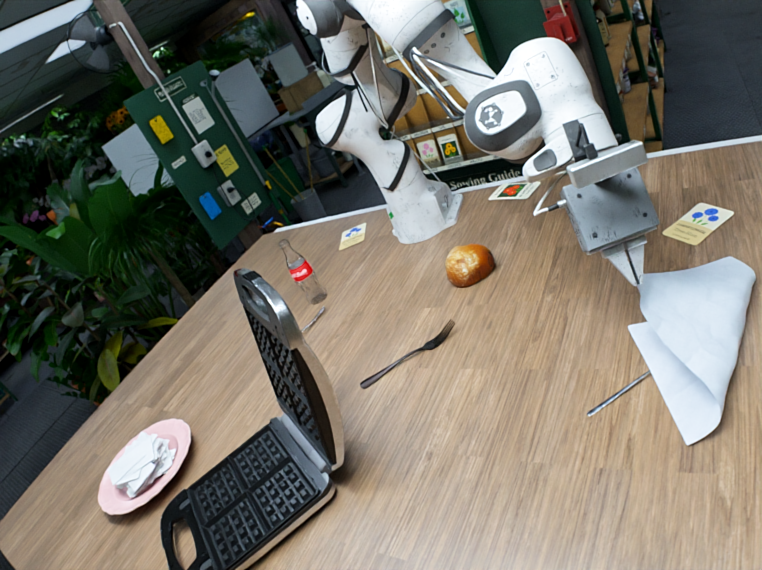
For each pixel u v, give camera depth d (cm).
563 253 94.5
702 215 83.2
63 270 301.1
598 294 81.0
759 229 74.0
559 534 52.4
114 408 127.9
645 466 53.9
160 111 239.0
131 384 135.1
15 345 275.3
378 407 83.5
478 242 112.3
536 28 160.0
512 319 86.1
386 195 122.6
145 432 104.0
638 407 60.6
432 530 60.3
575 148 60.8
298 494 71.8
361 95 109.7
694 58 389.5
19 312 307.9
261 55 753.0
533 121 63.2
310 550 65.5
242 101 489.3
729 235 76.5
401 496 66.7
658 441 55.5
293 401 76.3
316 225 169.2
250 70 498.7
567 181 116.6
